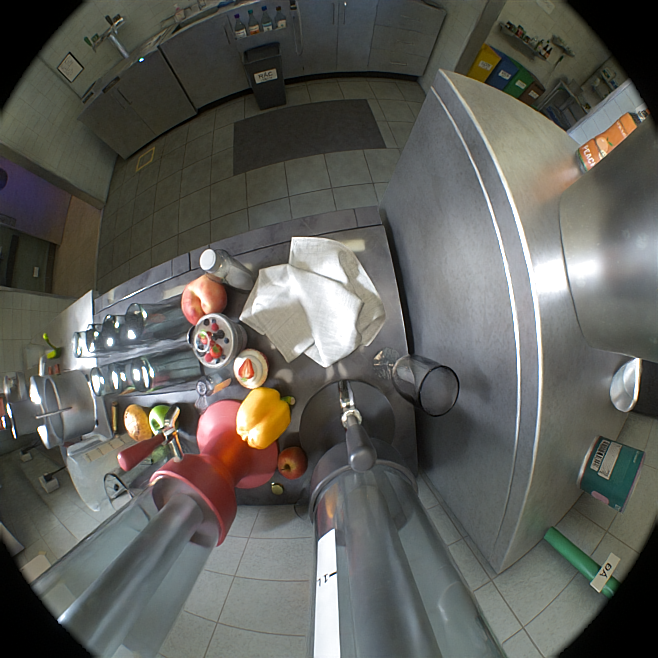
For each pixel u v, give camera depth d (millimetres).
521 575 92
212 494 211
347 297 396
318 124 1348
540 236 126
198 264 434
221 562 243
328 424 379
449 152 188
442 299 295
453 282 257
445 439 324
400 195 356
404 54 1023
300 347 407
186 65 779
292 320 416
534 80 789
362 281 424
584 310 109
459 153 172
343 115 1350
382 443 241
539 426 123
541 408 123
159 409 369
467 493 240
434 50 905
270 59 882
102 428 419
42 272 1129
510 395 166
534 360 132
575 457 121
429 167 239
